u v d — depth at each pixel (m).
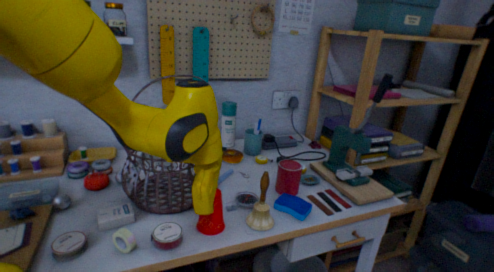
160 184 0.960
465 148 1.758
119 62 0.380
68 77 0.333
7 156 0.942
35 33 0.288
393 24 1.099
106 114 0.509
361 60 1.514
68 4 0.306
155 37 1.071
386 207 0.929
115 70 0.375
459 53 1.748
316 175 1.098
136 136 0.545
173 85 1.134
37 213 0.761
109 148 1.128
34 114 1.031
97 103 0.481
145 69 1.121
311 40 1.356
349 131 1.017
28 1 0.275
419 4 1.109
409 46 1.609
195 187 0.621
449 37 1.248
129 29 1.049
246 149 1.215
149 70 1.128
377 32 1.046
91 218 0.777
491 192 1.341
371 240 1.033
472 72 1.344
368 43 1.083
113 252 0.672
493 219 1.217
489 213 2.062
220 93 1.279
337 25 1.380
